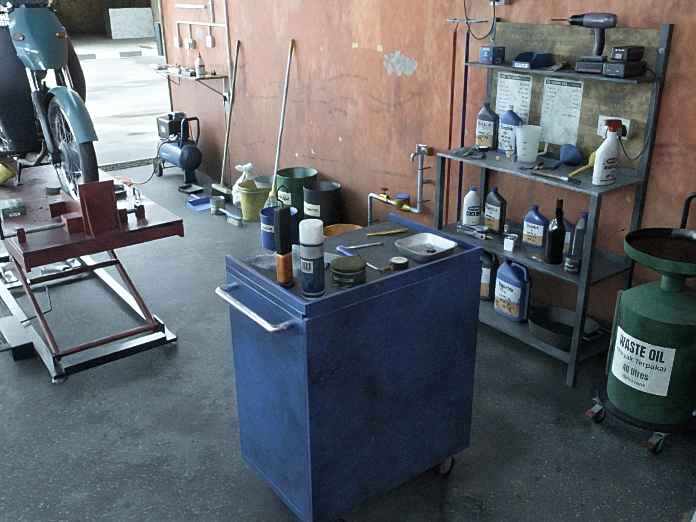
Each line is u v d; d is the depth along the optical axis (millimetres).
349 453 2033
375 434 2081
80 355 3303
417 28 3758
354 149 4487
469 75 3534
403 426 2153
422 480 2447
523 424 2752
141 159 7068
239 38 5364
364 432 2046
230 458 2571
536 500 2347
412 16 3767
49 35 2981
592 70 2800
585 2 2913
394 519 2270
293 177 4954
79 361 3104
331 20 4362
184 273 4239
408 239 2187
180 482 2449
